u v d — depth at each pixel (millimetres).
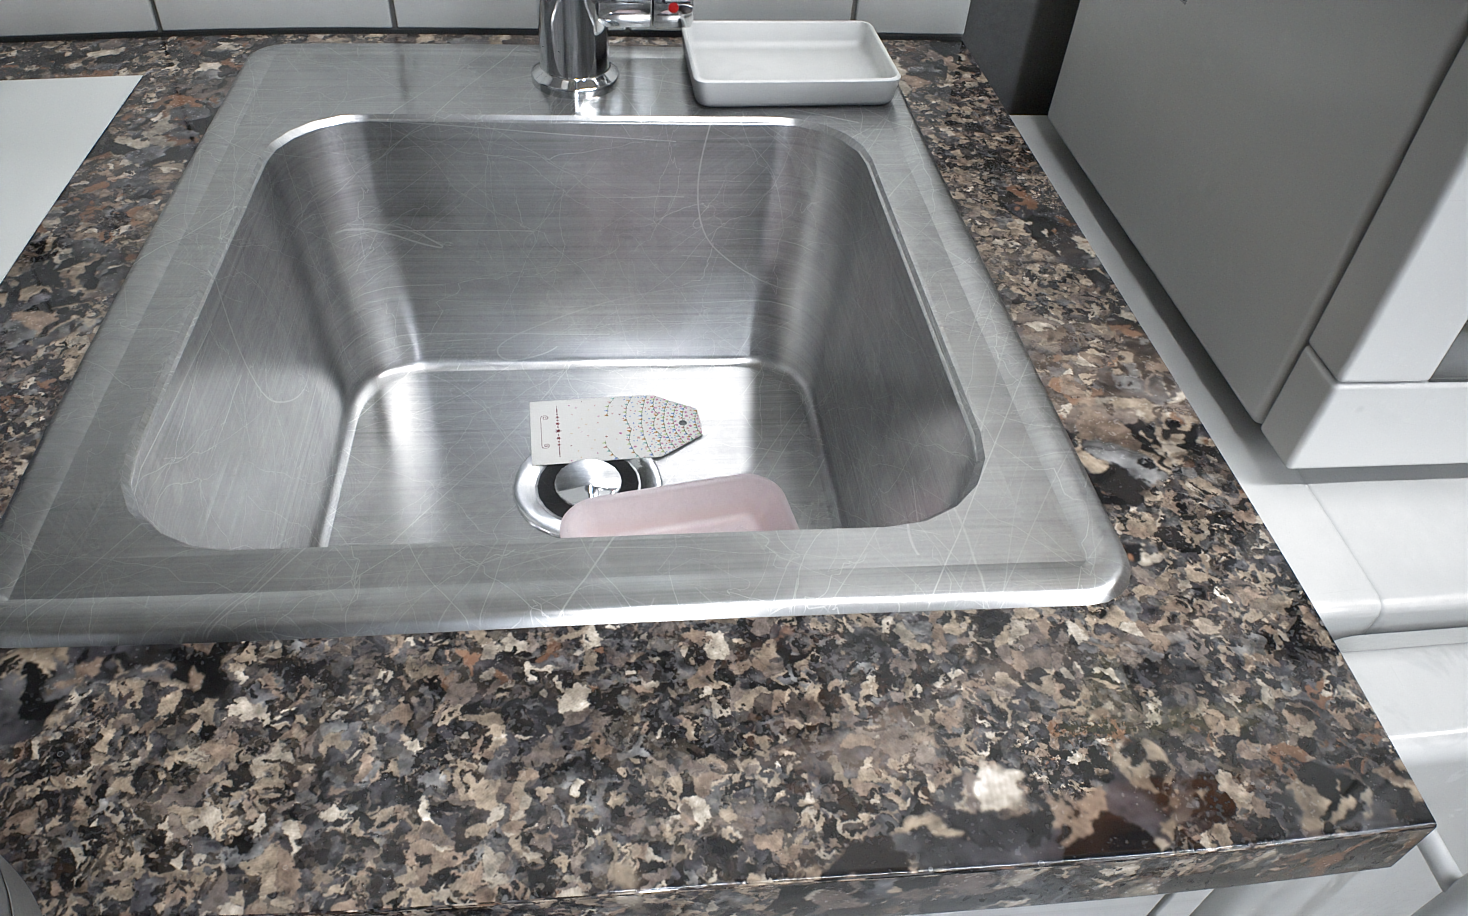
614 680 328
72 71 617
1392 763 319
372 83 612
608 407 673
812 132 607
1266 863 308
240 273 502
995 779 310
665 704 322
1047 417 424
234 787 296
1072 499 391
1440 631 429
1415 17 361
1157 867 300
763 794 303
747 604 348
